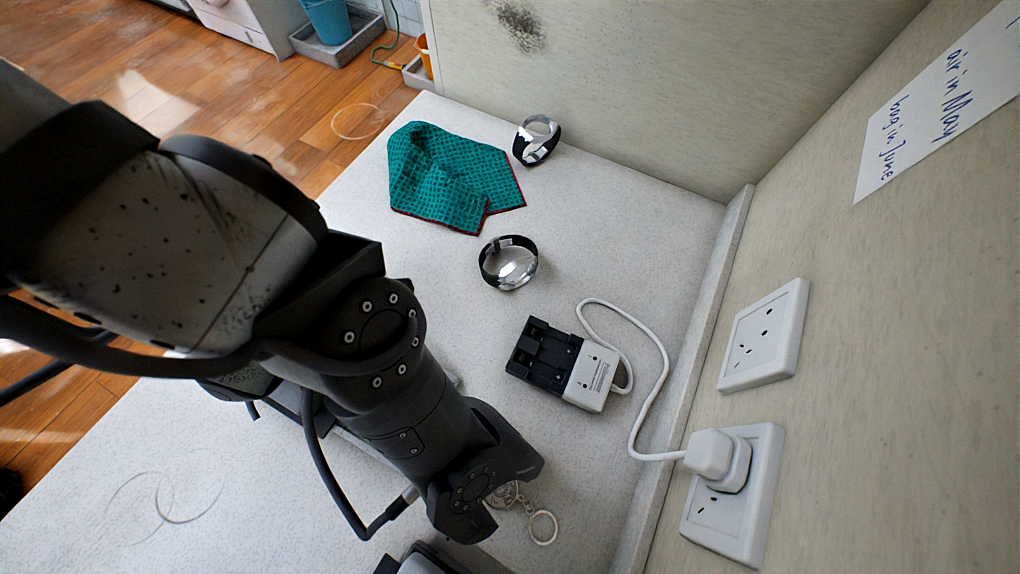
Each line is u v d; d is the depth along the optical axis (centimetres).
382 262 18.1
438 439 22.6
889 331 18.6
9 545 35.0
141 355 10.4
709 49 39.6
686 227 52.4
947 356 15.4
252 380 28.5
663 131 49.9
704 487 26.5
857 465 16.9
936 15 27.7
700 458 23.8
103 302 10.0
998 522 11.5
